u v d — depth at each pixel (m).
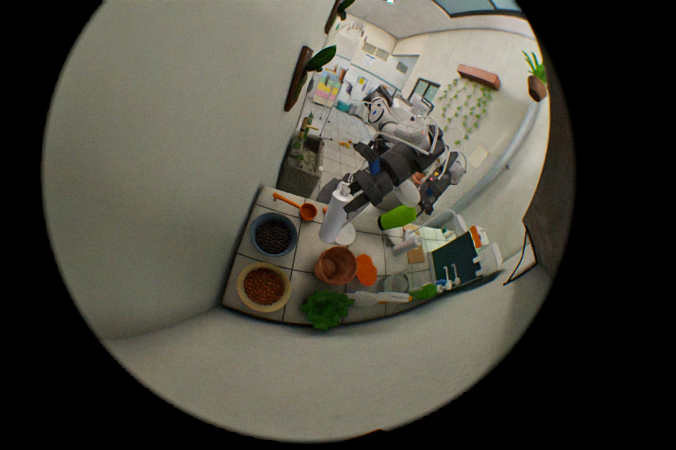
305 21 0.247
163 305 0.052
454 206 0.802
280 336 0.166
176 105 0.073
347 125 3.420
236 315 0.221
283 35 0.195
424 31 1.168
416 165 0.260
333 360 0.082
